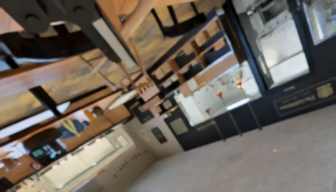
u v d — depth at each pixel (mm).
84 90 4443
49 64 1492
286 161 3810
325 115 4528
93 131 4633
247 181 3949
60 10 94
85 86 4223
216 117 6572
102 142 5471
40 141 1720
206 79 5490
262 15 7258
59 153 4132
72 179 4461
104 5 352
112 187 8279
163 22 3476
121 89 2221
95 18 102
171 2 922
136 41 3558
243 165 4607
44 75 1592
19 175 3670
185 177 5926
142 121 8446
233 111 6133
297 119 5154
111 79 4907
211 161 5894
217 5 4392
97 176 7920
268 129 5628
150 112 7861
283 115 5462
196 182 5205
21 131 3749
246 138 5951
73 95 4312
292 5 3972
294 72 7758
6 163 1892
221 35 4865
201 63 5281
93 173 5234
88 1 92
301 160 3584
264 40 8124
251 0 5882
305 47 4299
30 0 82
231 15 4559
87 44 868
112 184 8291
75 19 96
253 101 5630
